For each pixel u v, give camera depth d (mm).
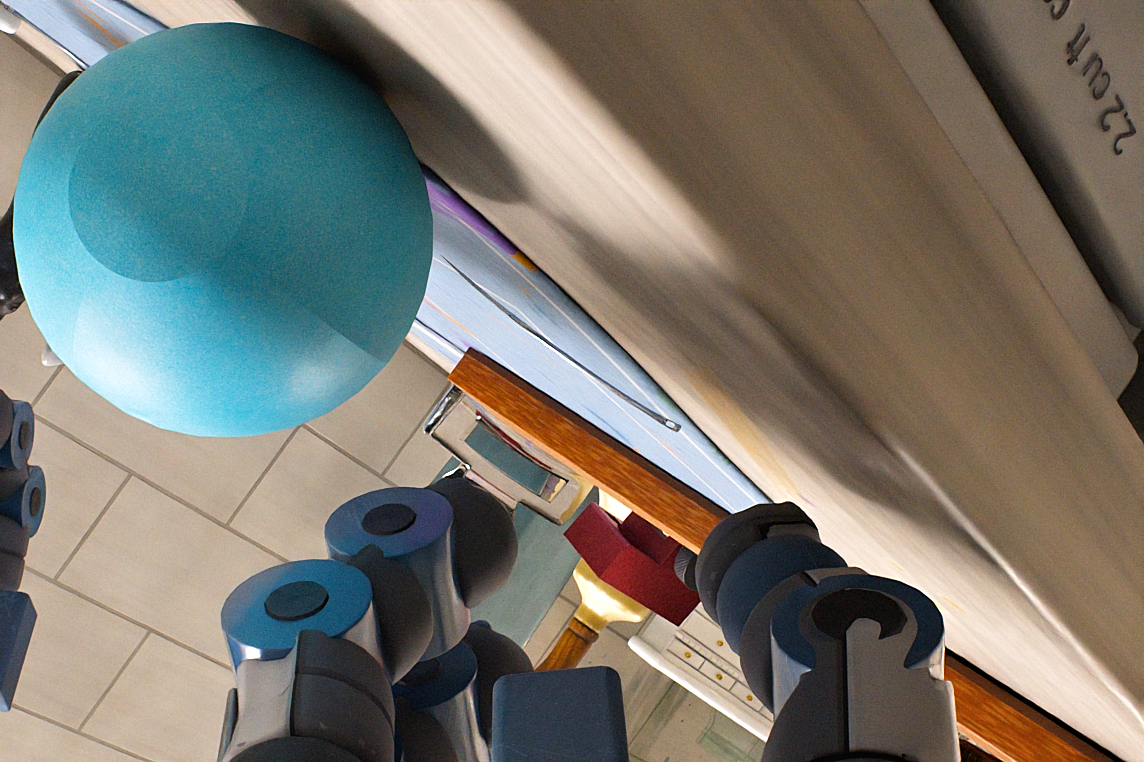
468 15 154
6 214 623
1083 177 324
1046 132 312
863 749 206
